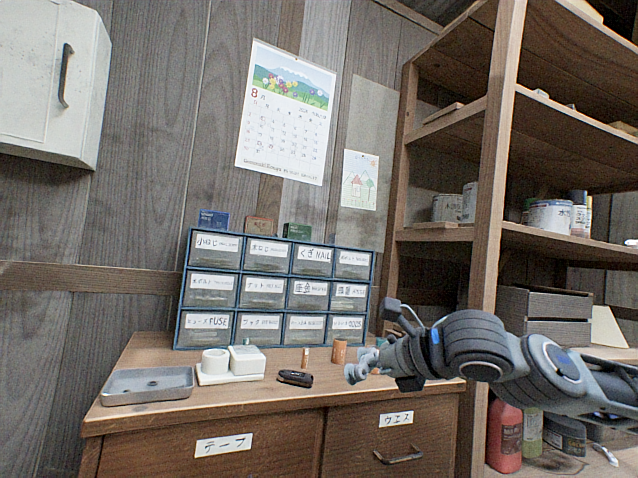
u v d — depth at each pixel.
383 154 1.113
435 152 1.218
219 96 0.880
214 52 0.874
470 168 1.300
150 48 0.808
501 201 0.747
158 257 0.816
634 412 0.342
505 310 0.976
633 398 0.363
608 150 1.062
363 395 0.584
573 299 1.024
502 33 0.774
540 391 0.334
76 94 0.648
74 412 0.745
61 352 0.738
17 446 0.707
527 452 0.971
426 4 2.054
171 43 0.828
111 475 0.424
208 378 0.535
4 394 0.696
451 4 2.027
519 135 1.005
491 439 0.908
